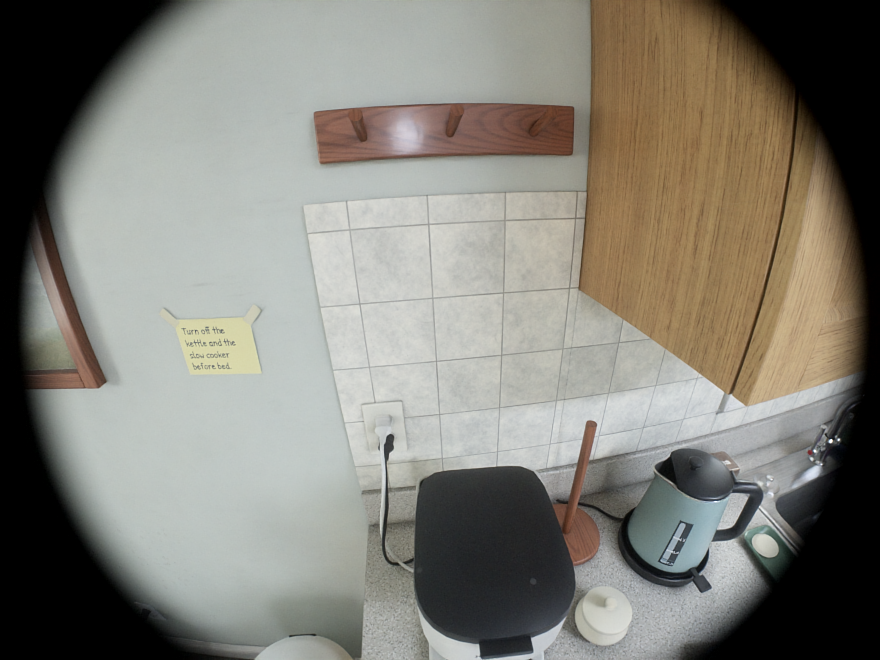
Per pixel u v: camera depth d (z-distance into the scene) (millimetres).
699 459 487
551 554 333
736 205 233
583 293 530
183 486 613
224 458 592
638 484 727
